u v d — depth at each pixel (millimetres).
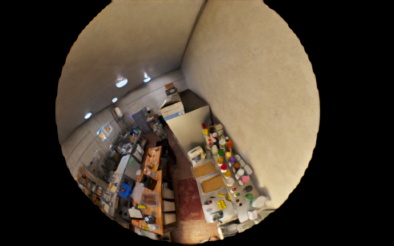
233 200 410
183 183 1944
